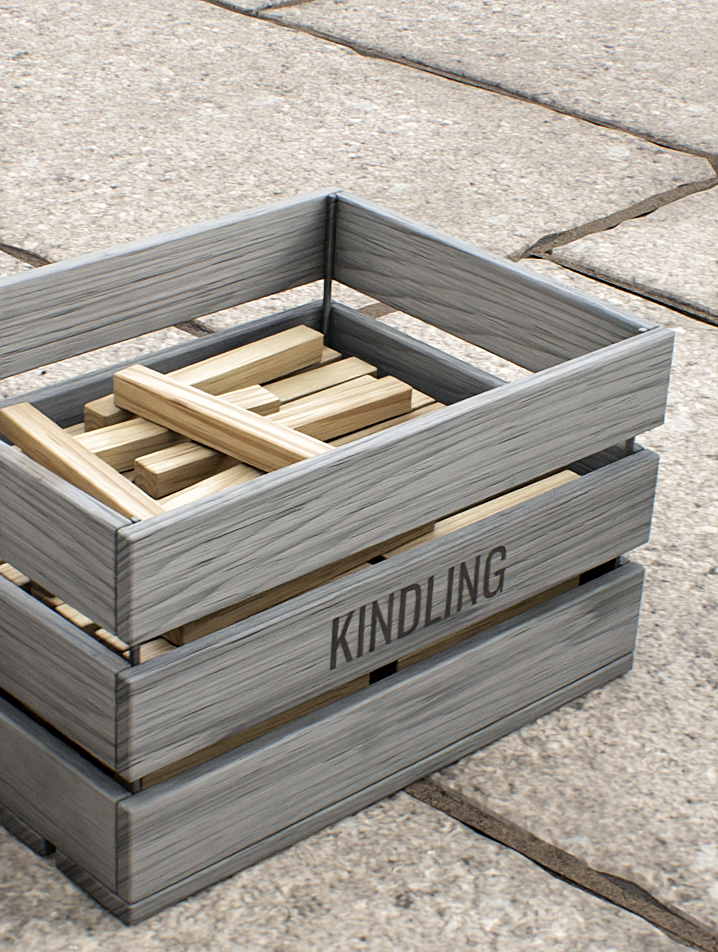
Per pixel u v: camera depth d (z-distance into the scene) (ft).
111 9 7.420
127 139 6.259
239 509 3.053
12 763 3.338
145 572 2.969
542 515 3.556
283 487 3.099
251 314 5.215
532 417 3.440
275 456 3.546
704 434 4.792
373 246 4.062
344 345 4.200
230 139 6.302
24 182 5.914
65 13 7.353
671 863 3.445
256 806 3.323
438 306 3.981
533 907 3.331
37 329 3.729
